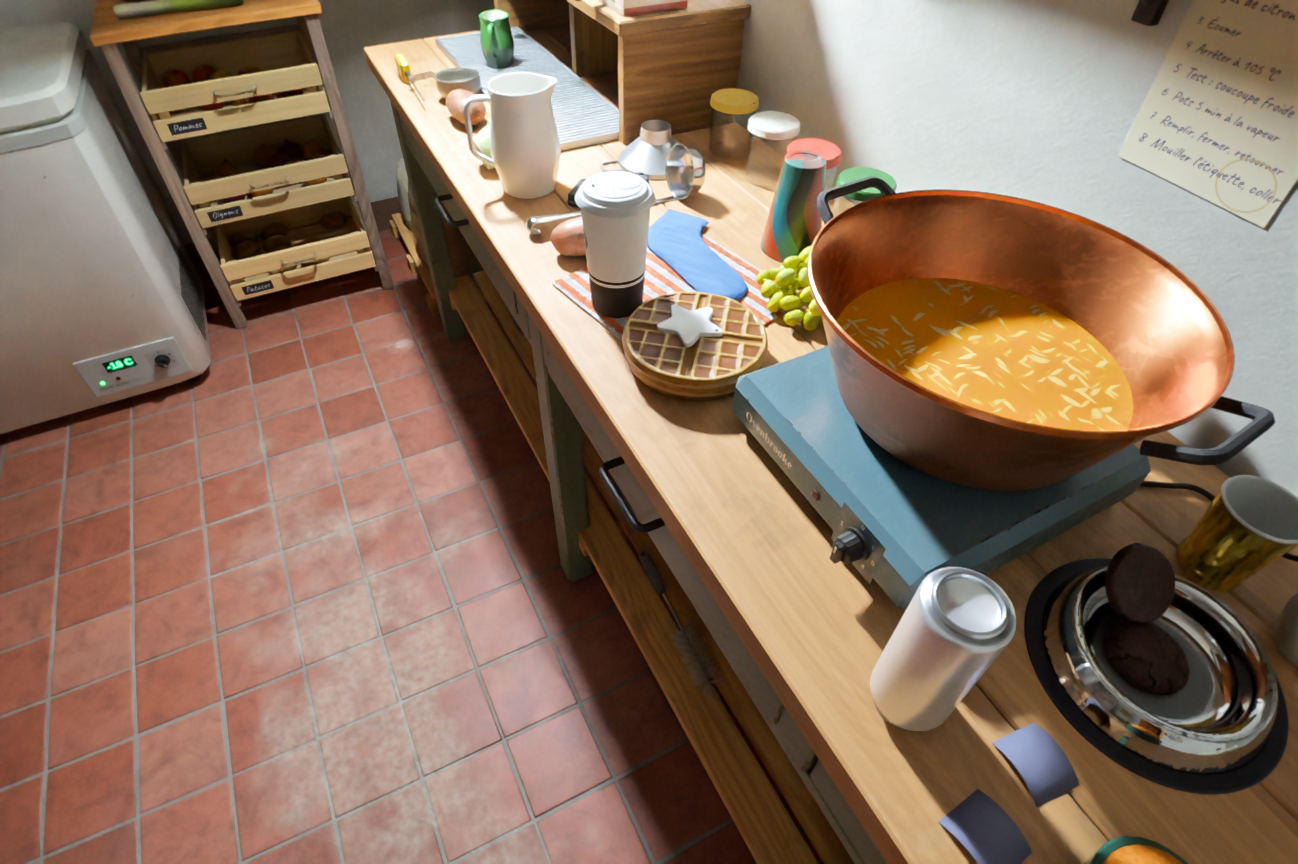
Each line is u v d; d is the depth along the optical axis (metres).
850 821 0.655
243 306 2.361
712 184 1.204
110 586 1.603
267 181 2.025
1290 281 0.663
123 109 2.075
